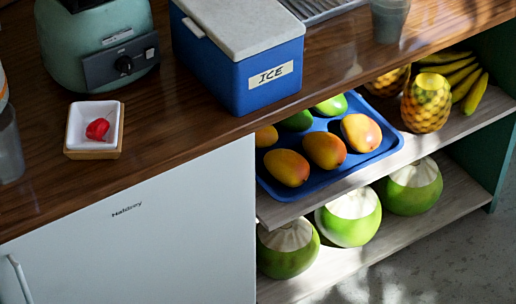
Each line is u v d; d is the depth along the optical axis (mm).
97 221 1851
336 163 2278
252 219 2141
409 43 2001
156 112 1873
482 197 2758
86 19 1778
